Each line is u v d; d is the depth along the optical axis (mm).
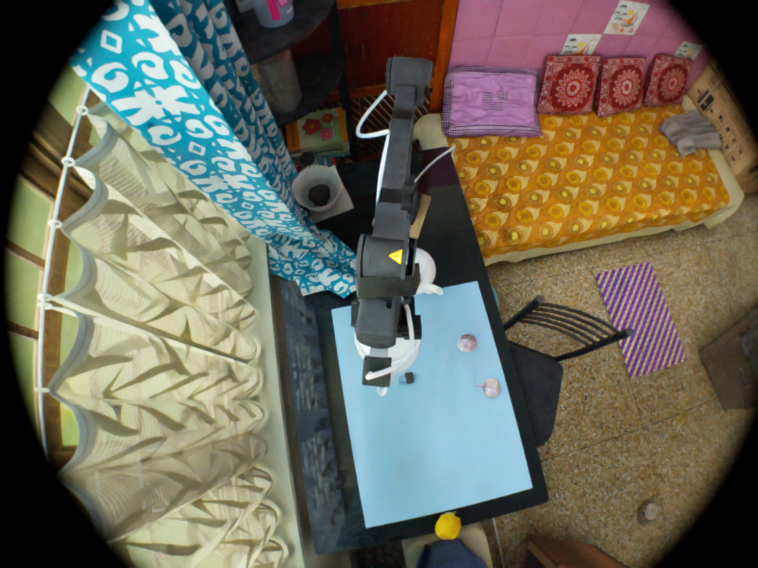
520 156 1705
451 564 847
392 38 1360
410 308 595
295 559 821
